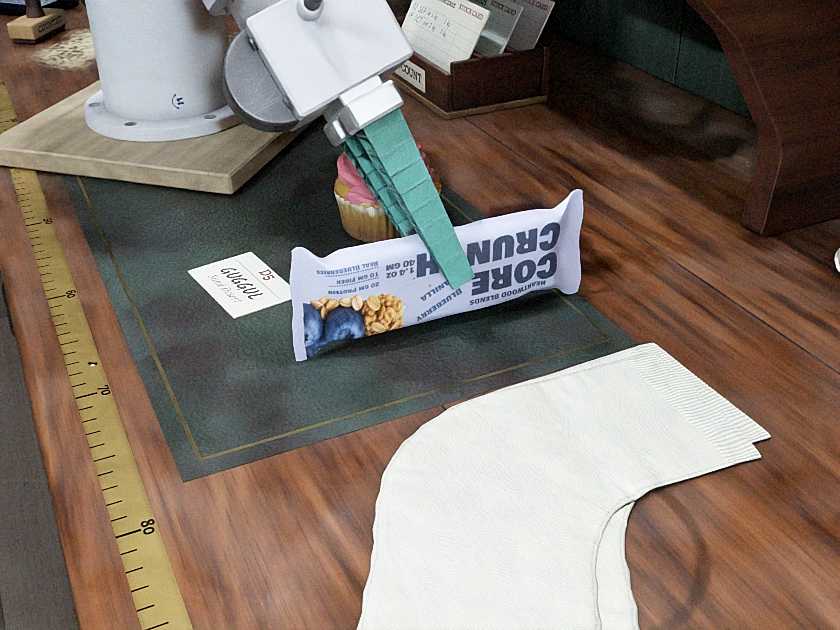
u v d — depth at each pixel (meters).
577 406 0.435
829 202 0.590
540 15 0.769
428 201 0.448
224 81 0.439
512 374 0.464
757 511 0.383
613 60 0.877
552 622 0.333
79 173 0.668
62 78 0.854
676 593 0.349
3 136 0.695
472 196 0.635
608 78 0.835
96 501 0.393
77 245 0.584
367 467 0.409
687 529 0.376
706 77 0.778
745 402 0.444
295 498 0.393
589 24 0.906
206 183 0.640
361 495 0.394
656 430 0.420
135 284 0.542
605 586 0.349
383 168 0.451
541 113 0.764
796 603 0.344
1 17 1.030
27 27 0.932
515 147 0.706
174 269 0.556
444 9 0.791
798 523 0.378
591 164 0.678
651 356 0.468
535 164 0.679
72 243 0.586
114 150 0.670
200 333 0.499
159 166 0.646
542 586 0.346
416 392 0.453
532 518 0.375
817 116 0.550
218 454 0.417
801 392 0.450
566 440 0.415
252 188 0.650
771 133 0.548
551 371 0.466
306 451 0.418
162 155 0.661
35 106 0.793
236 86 0.439
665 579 0.354
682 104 0.778
